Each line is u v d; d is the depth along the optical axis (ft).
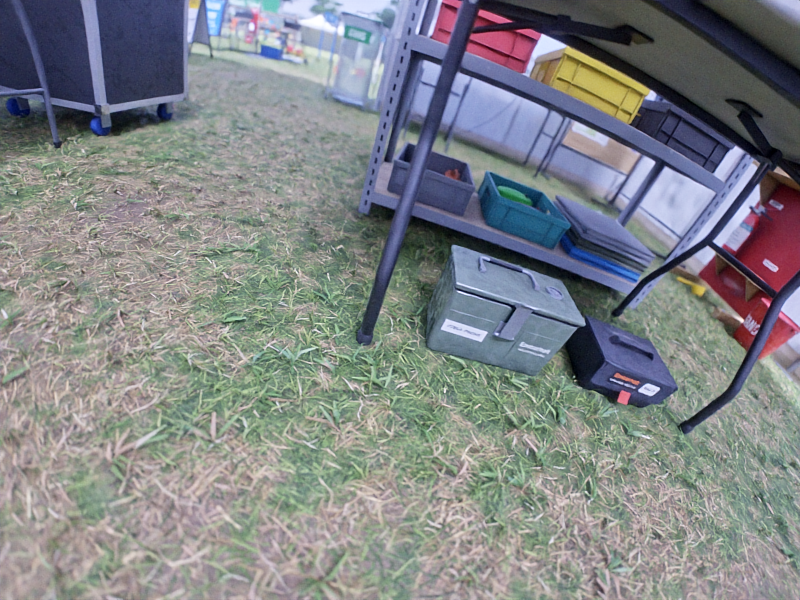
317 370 1.927
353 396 1.865
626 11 1.322
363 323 2.088
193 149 3.939
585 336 2.663
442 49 2.665
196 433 1.394
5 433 1.071
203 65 9.962
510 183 4.614
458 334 2.234
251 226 2.909
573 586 1.363
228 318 1.946
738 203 2.439
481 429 1.951
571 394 2.450
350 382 1.933
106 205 2.510
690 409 2.802
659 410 2.638
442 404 1.959
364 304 2.534
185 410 1.492
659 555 1.577
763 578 1.568
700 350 3.957
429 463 1.682
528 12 1.409
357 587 1.168
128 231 2.344
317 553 1.222
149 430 1.362
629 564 1.504
